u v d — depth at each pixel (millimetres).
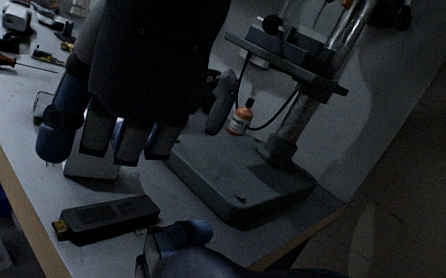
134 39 127
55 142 153
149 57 132
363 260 668
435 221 584
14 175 314
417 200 604
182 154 453
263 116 790
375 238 653
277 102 765
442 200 577
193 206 400
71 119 154
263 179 505
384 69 618
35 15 955
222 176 446
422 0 572
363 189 667
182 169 441
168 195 397
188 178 434
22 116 412
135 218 315
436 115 582
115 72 131
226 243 363
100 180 365
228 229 389
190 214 382
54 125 151
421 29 575
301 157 728
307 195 596
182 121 155
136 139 157
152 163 453
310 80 363
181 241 172
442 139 577
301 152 728
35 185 311
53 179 331
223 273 110
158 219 347
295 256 691
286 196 496
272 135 607
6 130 369
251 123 813
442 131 576
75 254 261
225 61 864
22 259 963
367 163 640
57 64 649
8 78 492
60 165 357
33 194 299
